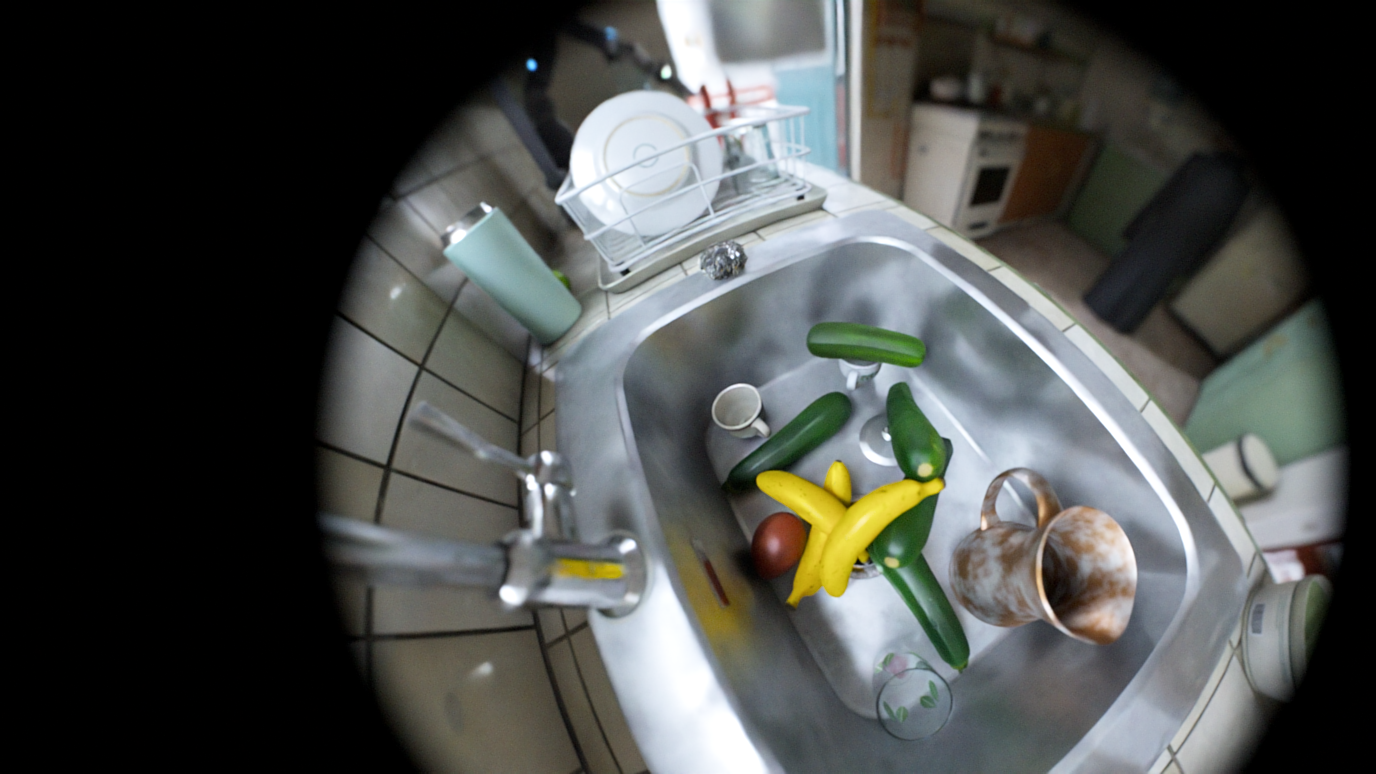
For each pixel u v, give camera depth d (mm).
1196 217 679
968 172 1201
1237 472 685
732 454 374
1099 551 171
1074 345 213
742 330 319
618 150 201
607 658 138
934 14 670
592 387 225
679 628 148
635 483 186
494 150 245
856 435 375
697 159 248
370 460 71
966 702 212
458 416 147
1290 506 475
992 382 286
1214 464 799
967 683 237
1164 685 107
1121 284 1186
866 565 312
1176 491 157
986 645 269
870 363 403
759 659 185
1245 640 101
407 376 105
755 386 405
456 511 122
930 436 243
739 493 353
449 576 57
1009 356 250
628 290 288
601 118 178
